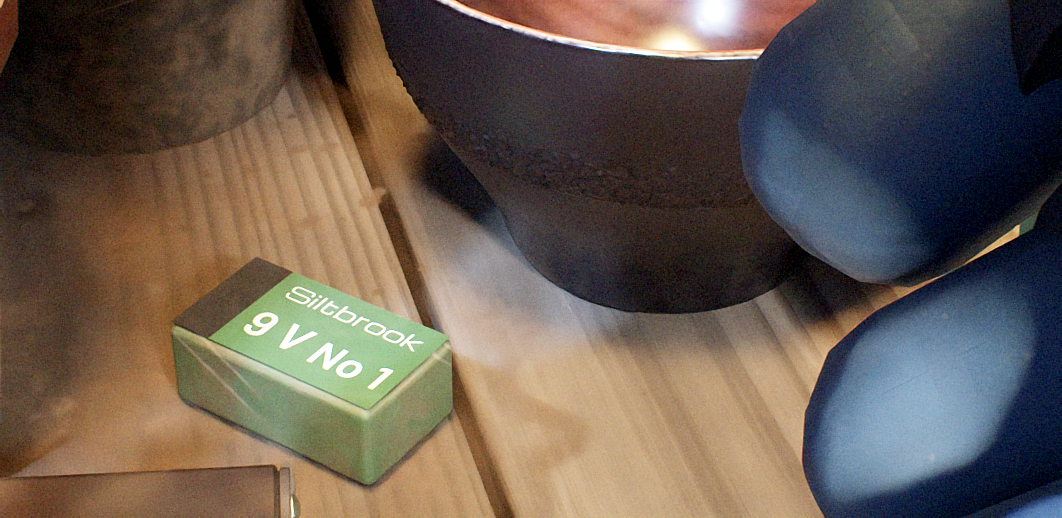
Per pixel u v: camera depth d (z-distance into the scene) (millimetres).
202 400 365
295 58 478
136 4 416
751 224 362
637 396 374
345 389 345
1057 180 97
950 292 94
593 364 382
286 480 308
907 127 95
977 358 90
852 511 93
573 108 338
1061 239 92
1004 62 93
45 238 415
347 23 493
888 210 96
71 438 361
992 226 98
